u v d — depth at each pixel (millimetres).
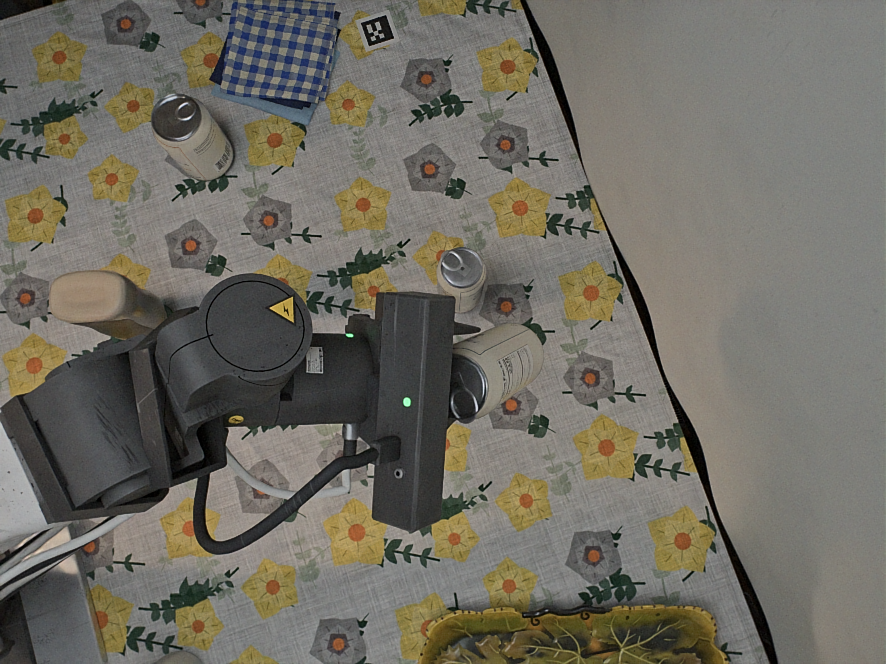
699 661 872
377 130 978
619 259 1591
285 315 397
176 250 956
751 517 807
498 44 994
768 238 597
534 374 597
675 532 904
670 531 904
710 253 712
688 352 830
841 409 571
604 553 901
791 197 547
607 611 864
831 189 497
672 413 924
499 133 977
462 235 957
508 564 899
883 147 436
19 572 482
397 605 893
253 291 396
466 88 986
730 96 567
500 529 905
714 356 761
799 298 569
